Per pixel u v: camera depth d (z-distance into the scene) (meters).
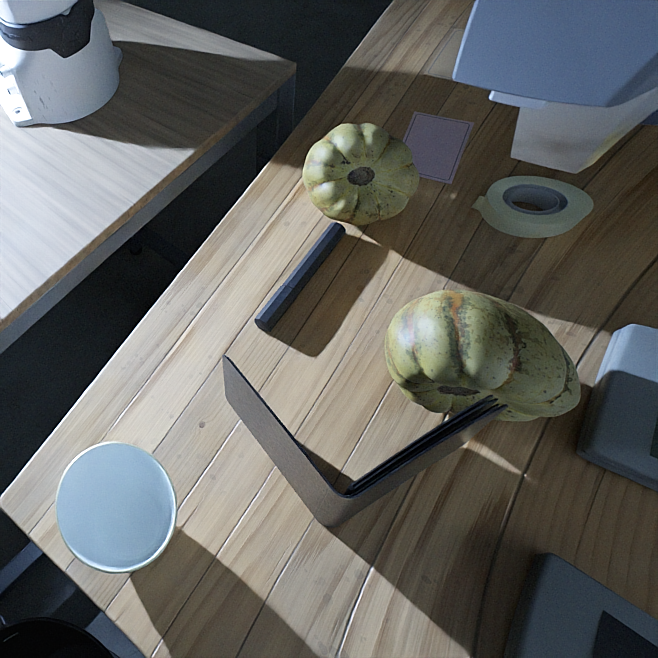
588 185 0.485
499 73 0.189
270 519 0.395
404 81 0.613
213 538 0.398
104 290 1.473
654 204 0.467
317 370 0.451
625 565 0.353
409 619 0.348
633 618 0.332
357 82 0.632
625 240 0.453
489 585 0.351
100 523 0.415
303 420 0.431
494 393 0.354
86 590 0.400
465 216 0.494
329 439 0.416
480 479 0.378
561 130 0.226
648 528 0.361
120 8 0.862
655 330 0.400
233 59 0.714
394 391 0.423
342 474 0.399
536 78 0.182
